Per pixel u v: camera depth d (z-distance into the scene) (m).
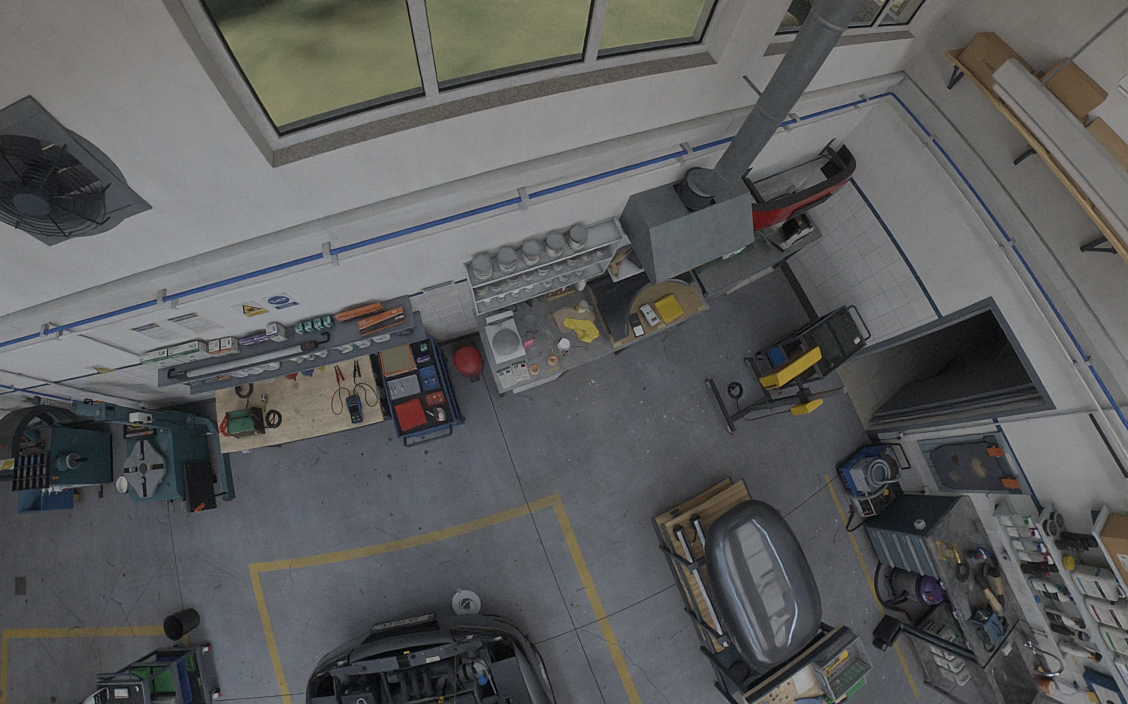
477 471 3.203
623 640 2.323
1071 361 1.292
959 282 2.148
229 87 0.997
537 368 2.884
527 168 1.685
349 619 2.370
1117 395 1.041
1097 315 1.178
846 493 2.732
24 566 1.971
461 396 3.579
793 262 4.073
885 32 1.918
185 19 0.774
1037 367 1.535
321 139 1.298
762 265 3.362
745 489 2.751
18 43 0.541
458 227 1.848
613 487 3.118
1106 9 0.931
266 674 1.969
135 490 2.294
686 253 2.317
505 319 2.838
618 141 1.775
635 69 1.511
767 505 2.255
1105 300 1.135
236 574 2.452
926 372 3.450
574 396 3.592
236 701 1.778
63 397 2.192
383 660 1.797
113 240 1.161
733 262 3.382
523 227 2.223
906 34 1.952
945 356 3.526
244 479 2.972
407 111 1.358
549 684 2.035
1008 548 1.430
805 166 3.245
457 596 2.535
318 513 2.889
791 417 3.365
